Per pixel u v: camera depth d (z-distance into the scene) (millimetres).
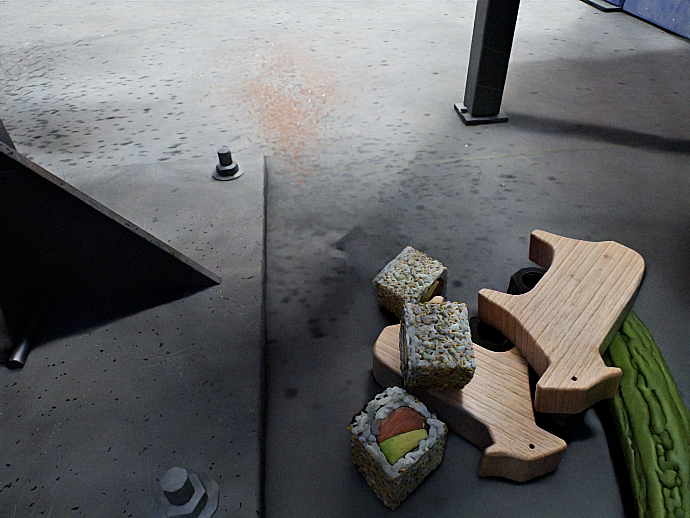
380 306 345
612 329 259
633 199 442
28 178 275
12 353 293
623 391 253
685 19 774
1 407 272
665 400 239
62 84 701
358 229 417
